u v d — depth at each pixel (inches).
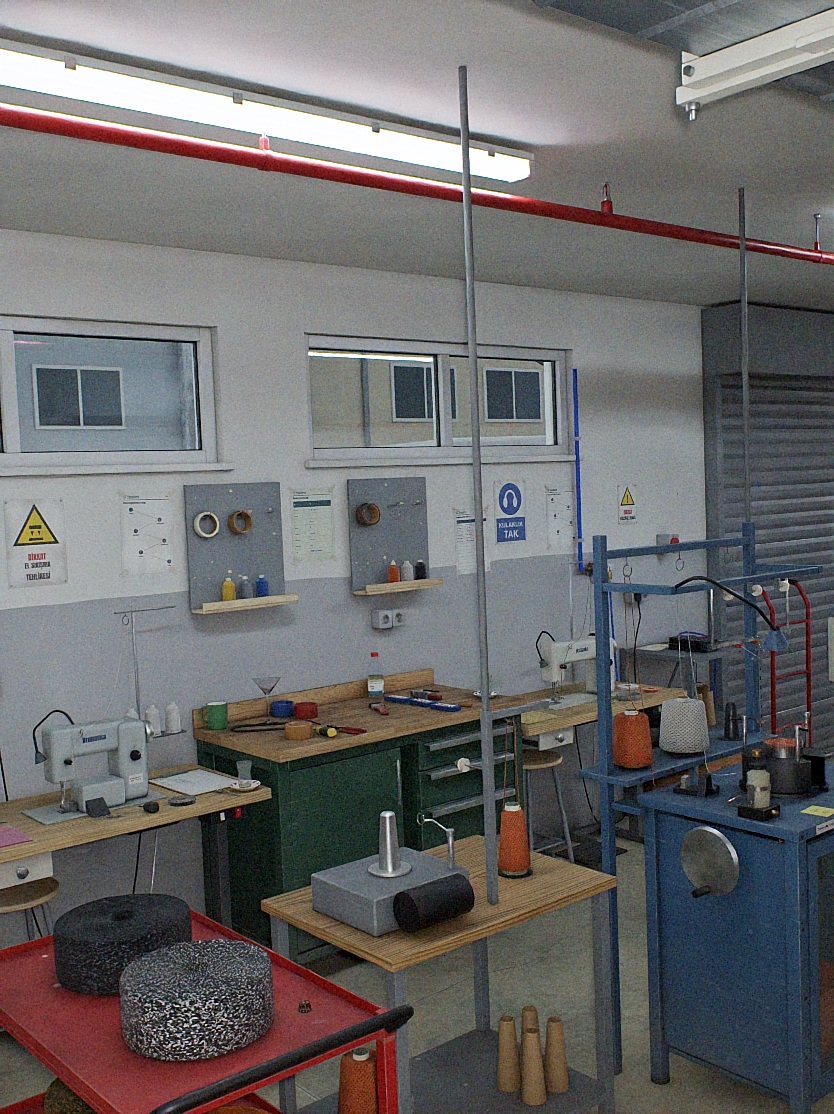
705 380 250.61
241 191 139.03
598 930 110.64
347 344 192.03
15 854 132.55
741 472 259.79
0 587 154.17
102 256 162.20
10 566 154.90
